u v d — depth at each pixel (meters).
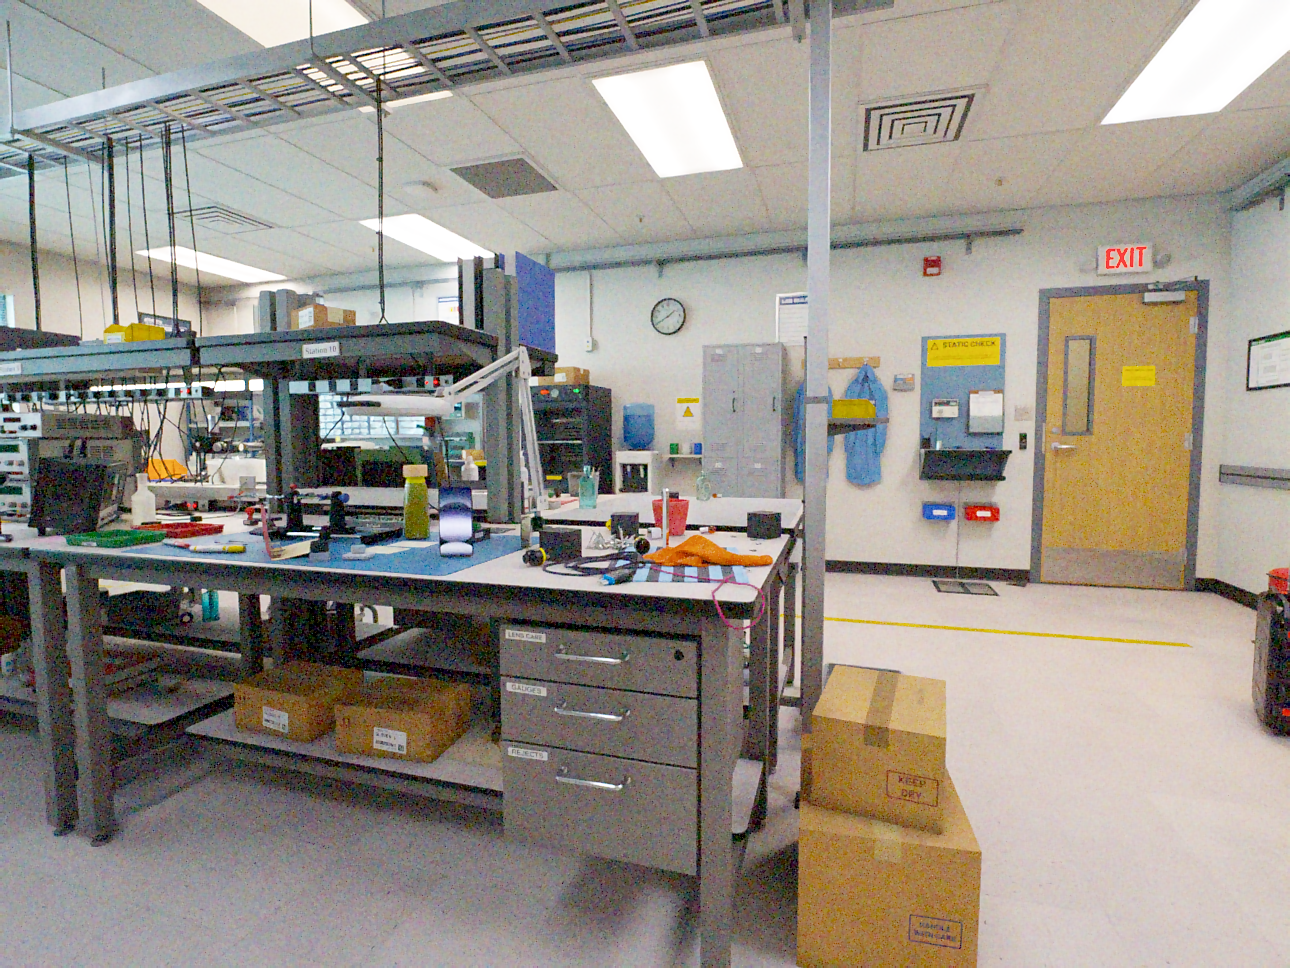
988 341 4.633
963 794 1.890
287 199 4.317
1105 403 4.442
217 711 2.122
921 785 1.236
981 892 1.476
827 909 1.249
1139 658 3.044
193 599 3.721
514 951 1.311
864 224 4.845
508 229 4.981
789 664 2.594
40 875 1.524
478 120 3.265
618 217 4.721
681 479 5.391
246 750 1.823
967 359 4.682
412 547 1.547
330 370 2.442
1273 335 3.737
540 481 1.864
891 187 4.153
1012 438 4.639
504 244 5.366
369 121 3.256
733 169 3.862
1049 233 4.489
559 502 2.453
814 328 1.744
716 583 1.165
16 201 4.274
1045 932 1.351
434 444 5.937
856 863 1.230
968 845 1.193
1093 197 4.303
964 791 1.906
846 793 1.299
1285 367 3.641
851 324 4.918
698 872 1.154
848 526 5.016
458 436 5.682
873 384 4.811
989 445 4.676
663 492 1.505
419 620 2.678
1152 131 3.361
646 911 1.425
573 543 1.390
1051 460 4.562
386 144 3.523
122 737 2.251
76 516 1.764
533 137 3.455
